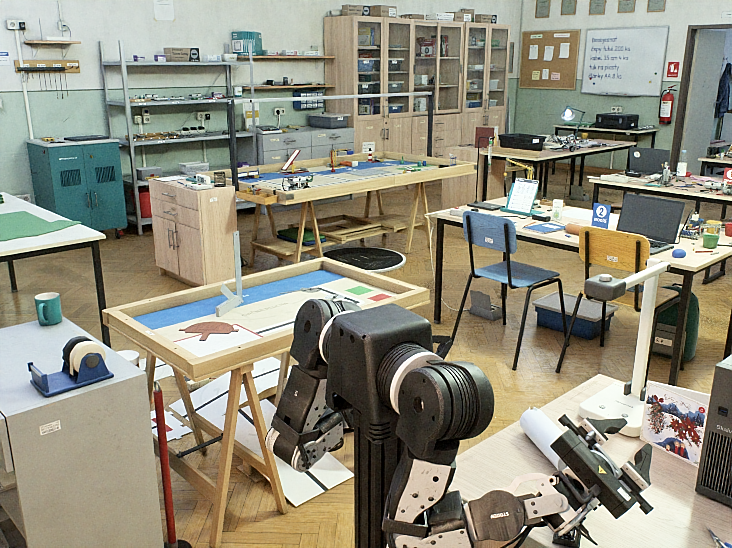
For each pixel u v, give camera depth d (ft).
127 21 21.729
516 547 3.166
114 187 20.693
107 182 20.514
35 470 6.046
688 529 4.338
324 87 27.593
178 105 23.509
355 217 20.159
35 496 6.098
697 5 29.036
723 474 4.528
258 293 9.503
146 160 23.157
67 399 6.103
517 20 35.044
